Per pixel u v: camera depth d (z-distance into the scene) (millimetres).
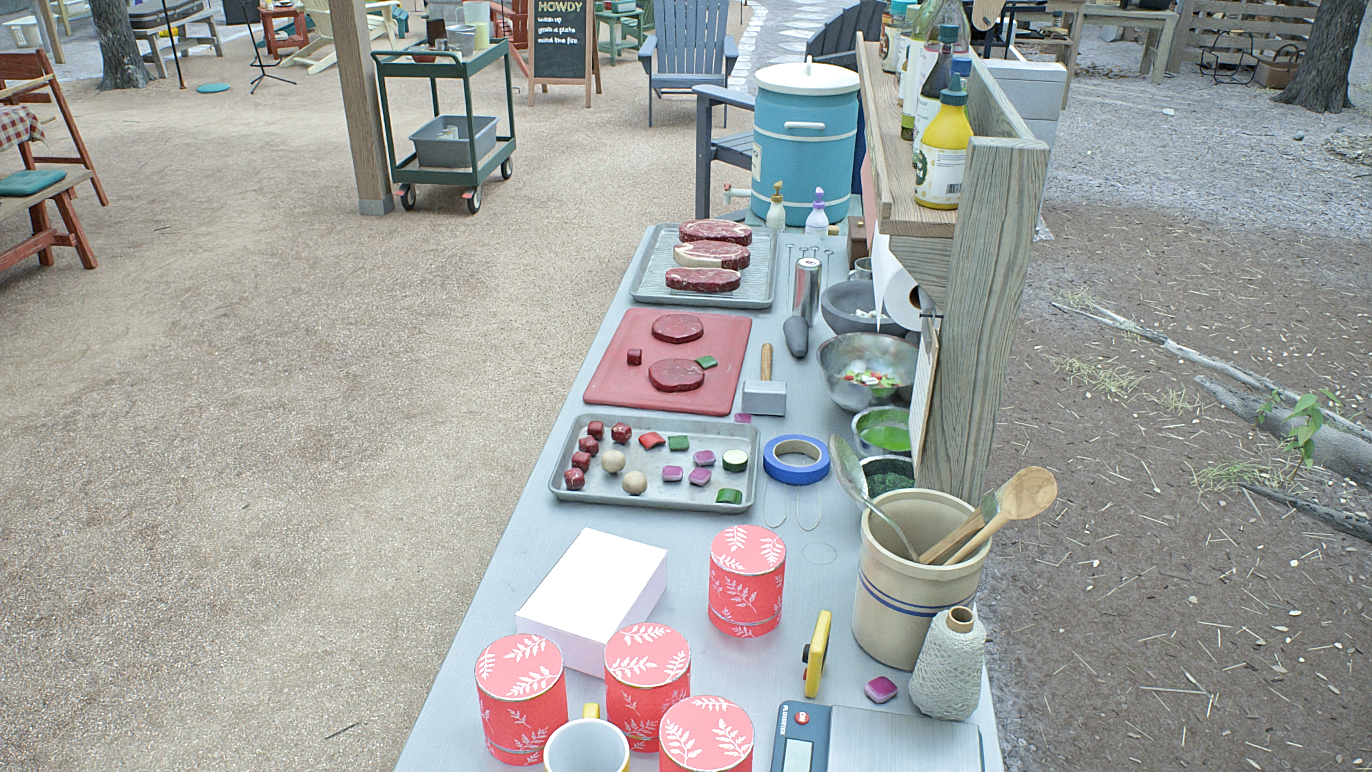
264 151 6332
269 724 2214
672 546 1406
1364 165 6261
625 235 4956
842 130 2725
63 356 3803
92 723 2199
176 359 3782
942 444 1272
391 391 3566
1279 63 8458
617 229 5036
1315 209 5455
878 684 1157
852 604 1300
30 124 4508
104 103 7624
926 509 1233
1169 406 3490
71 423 3360
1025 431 3340
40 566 2684
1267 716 2228
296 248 4804
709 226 2393
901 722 1084
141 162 6151
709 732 974
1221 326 4077
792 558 1383
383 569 2700
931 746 1054
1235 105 7694
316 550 2769
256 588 2623
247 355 3813
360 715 2243
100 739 2159
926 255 1181
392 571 2693
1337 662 2374
